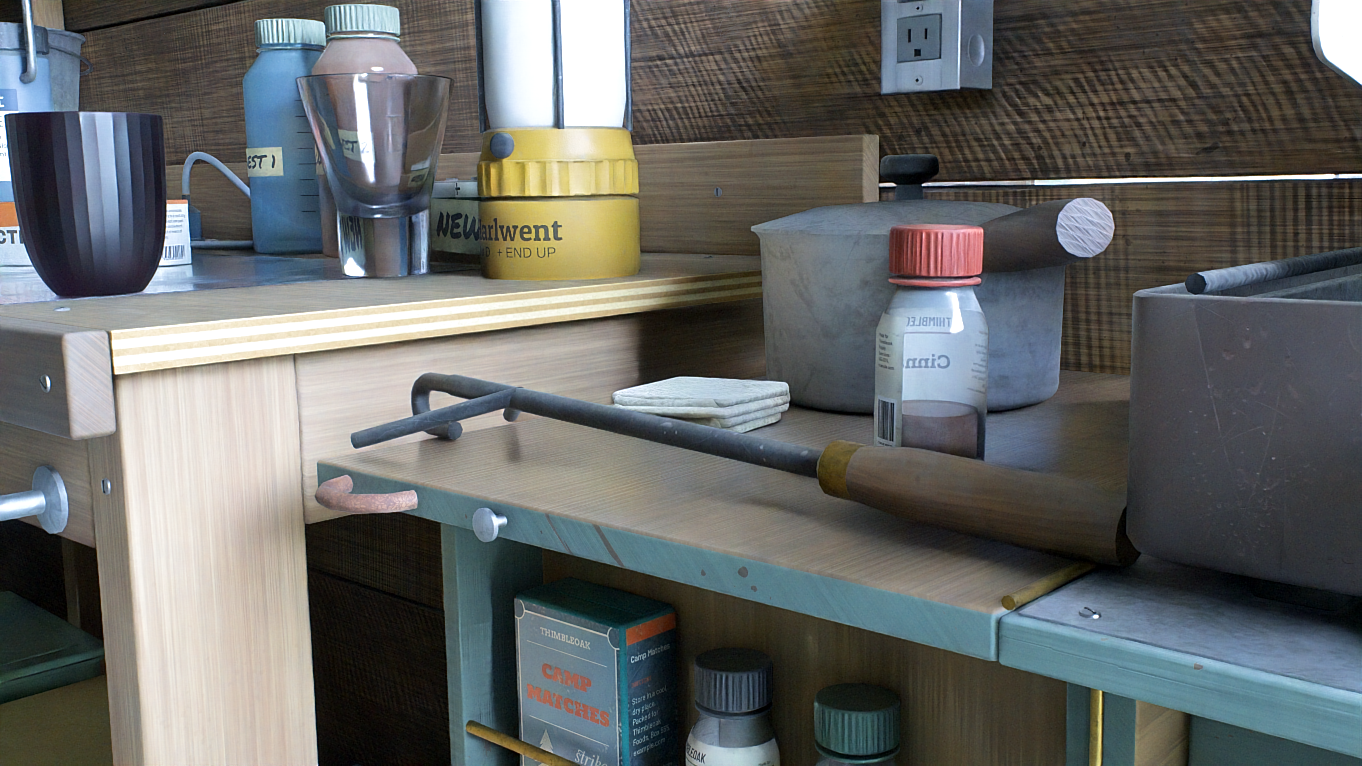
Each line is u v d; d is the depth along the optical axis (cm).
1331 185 77.4
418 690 146.9
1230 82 80.5
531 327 76.8
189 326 59.1
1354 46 47.6
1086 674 34.7
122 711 62.7
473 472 55.6
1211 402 34.7
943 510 42.5
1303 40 77.5
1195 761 43.4
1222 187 81.5
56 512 64.2
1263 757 41.9
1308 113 77.7
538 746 63.4
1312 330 32.8
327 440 67.3
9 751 121.1
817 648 56.4
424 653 145.3
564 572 67.0
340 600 155.5
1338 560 33.0
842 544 43.4
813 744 57.2
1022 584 38.7
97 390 56.3
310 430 66.6
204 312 64.1
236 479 63.6
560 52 79.9
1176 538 35.7
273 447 64.9
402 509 53.8
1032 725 49.8
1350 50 47.3
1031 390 67.5
